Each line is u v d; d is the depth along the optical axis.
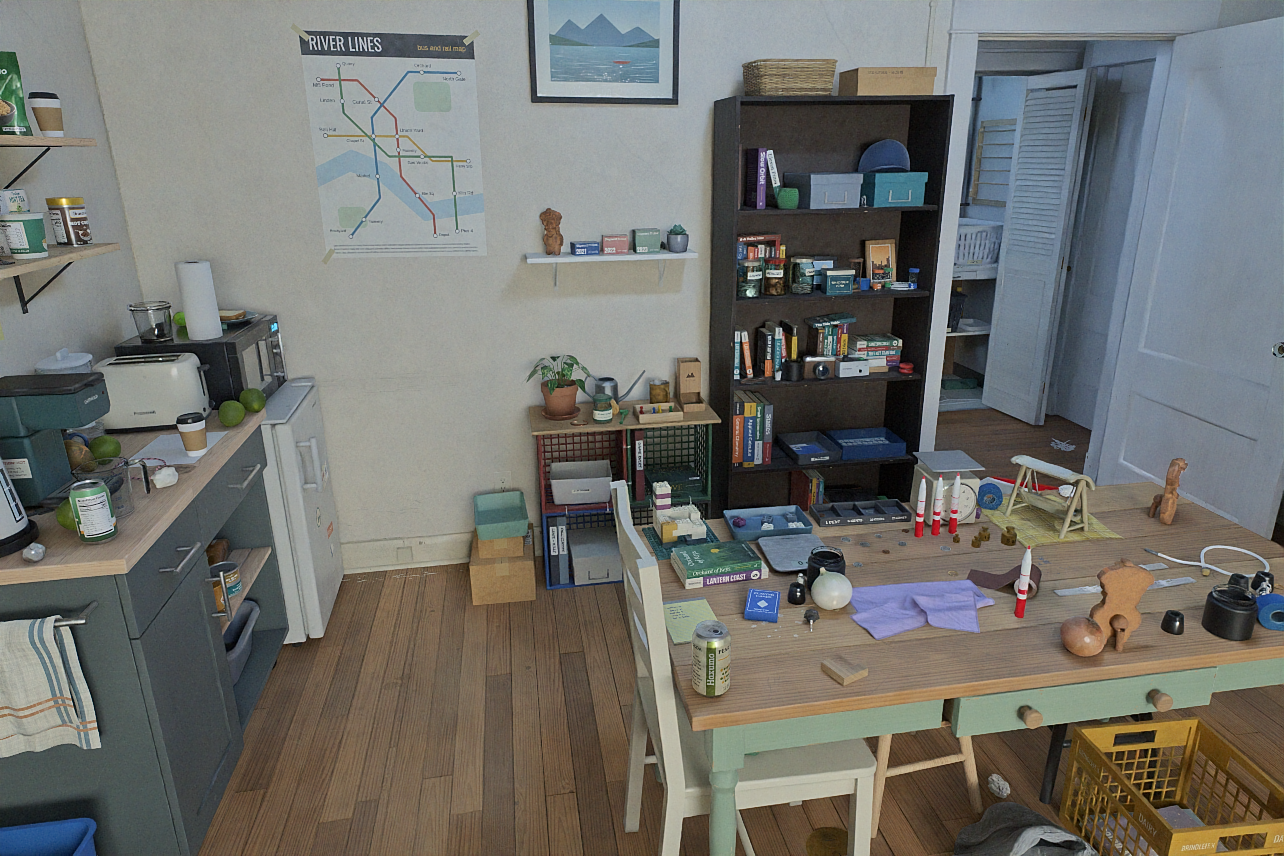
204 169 2.857
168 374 2.301
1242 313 3.084
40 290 2.223
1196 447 3.332
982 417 5.216
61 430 2.063
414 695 2.609
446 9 2.835
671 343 3.346
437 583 3.285
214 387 2.529
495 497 3.315
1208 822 2.095
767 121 3.095
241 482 2.333
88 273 2.586
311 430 2.898
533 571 3.111
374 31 2.818
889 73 2.865
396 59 2.852
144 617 1.698
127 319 2.823
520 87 2.951
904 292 3.115
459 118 2.945
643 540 1.992
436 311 3.142
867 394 3.523
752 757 1.678
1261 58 2.945
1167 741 2.063
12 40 2.278
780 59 2.776
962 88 3.214
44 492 1.822
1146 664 1.507
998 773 2.257
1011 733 2.410
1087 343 4.916
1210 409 3.239
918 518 1.976
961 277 5.392
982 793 2.189
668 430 3.392
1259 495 3.043
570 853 2.016
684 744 1.716
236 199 2.903
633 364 3.346
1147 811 1.780
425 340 3.169
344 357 3.136
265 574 2.678
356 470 3.280
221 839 2.077
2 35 2.234
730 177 2.892
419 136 2.939
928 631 1.605
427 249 3.063
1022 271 4.990
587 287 3.215
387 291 3.088
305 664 2.777
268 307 3.032
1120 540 1.965
